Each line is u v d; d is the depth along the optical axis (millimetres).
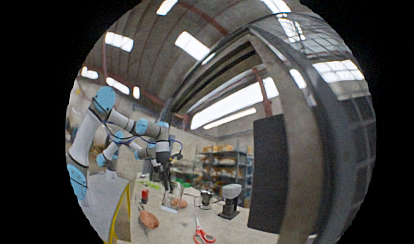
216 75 629
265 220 146
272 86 4364
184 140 4780
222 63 491
